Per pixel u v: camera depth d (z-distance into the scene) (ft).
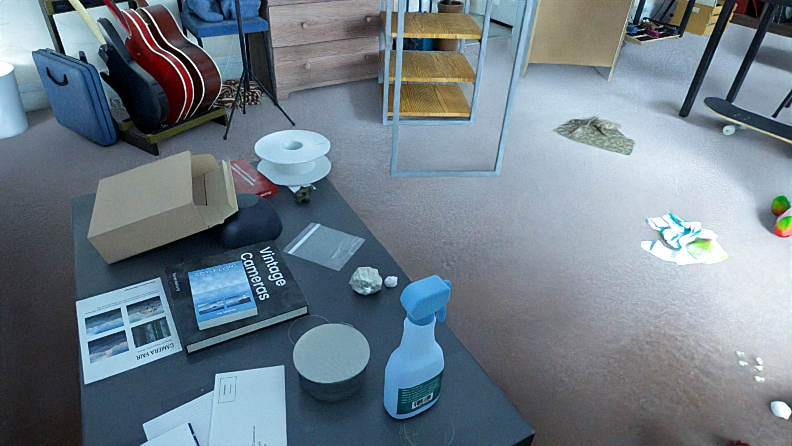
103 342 2.815
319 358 2.566
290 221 3.839
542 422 4.184
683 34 14.916
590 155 8.207
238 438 2.380
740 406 4.403
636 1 15.608
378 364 2.783
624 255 6.082
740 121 8.876
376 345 2.892
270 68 8.888
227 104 8.950
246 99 9.225
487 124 9.021
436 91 9.642
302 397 2.590
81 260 3.368
